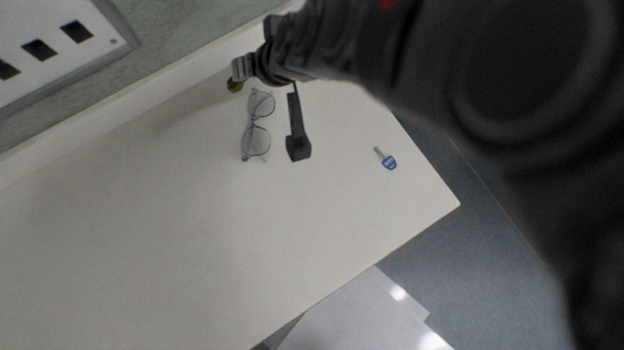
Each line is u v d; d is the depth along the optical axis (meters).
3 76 0.368
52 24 0.345
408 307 1.327
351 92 0.589
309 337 0.548
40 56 0.374
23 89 0.387
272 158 0.558
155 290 0.504
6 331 0.490
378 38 0.121
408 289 1.357
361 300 0.563
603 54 0.054
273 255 0.517
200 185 0.546
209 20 0.510
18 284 0.506
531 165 0.065
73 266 0.513
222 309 0.497
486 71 0.071
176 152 0.561
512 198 0.071
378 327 0.552
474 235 1.412
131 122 0.575
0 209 0.536
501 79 0.067
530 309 1.337
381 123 0.574
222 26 0.535
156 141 0.566
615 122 0.053
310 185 0.546
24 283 0.507
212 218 0.532
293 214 0.533
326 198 0.540
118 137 0.568
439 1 0.096
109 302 0.500
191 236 0.525
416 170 0.552
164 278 0.508
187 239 0.523
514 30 0.066
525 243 1.404
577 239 0.055
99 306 0.498
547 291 1.354
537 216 0.065
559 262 0.062
